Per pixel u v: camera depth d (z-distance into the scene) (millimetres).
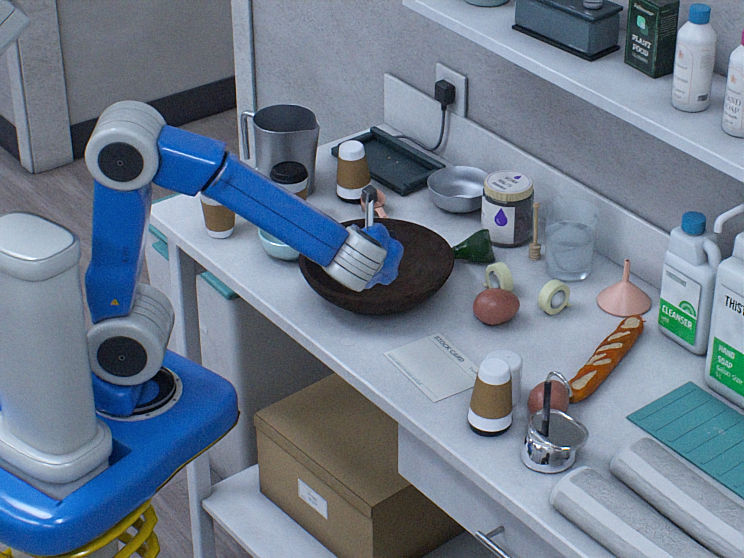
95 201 2116
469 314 2547
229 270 2630
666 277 2458
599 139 2652
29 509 2094
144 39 4761
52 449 2129
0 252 1997
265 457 3072
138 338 2202
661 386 2399
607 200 2671
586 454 2250
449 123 2951
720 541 2060
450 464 2291
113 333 2197
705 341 2455
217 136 4922
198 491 3095
